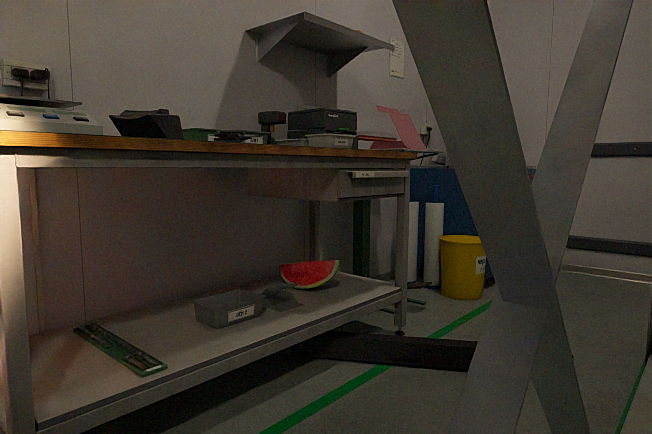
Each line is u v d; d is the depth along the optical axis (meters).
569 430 0.232
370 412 1.337
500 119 0.110
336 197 1.571
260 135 1.579
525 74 3.247
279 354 1.747
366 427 1.260
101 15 1.471
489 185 0.129
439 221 2.644
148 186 1.638
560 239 0.175
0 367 1.138
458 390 1.472
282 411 1.340
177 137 1.139
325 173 1.596
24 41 1.317
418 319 2.157
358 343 1.671
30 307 1.383
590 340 1.905
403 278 1.915
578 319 2.168
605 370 1.623
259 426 1.262
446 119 0.119
